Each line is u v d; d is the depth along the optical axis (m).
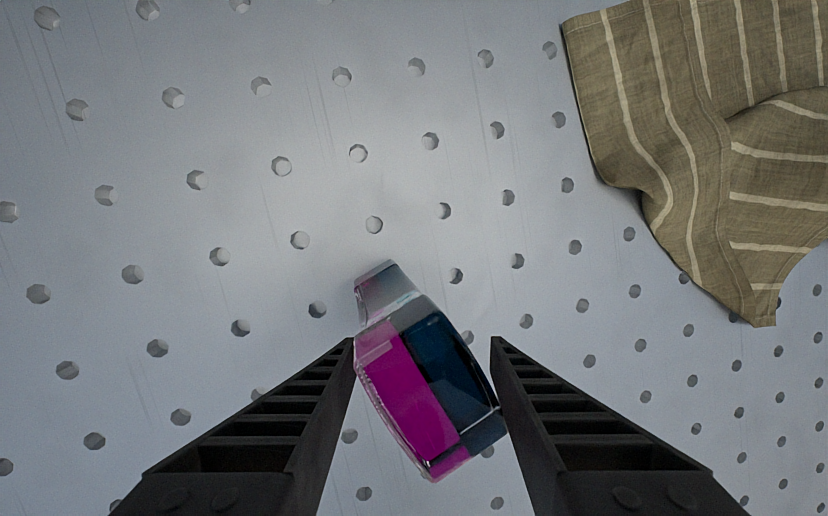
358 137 0.223
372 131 0.224
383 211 0.231
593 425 0.082
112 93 0.193
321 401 0.089
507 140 0.244
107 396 0.210
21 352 0.198
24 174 0.189
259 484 0.064
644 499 0.060
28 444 0.204
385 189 0.230
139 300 0.208
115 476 0.216
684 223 0.273
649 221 0.269
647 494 0.061
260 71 0.207
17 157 0.188
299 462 0.070
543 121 0.248
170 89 0.201
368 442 0.248
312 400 0.090
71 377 0.207
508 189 0.248
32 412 0.203
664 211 0.256
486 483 0.272
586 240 0.266
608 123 0.255
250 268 0.218
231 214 0.213
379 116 0.224
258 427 0.083
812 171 0.260
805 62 0.288
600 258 0.270
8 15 0.180
